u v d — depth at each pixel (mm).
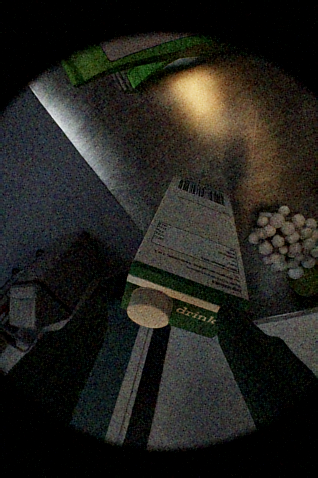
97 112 234
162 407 333
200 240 164
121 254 1712
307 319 312
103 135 253
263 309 360
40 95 227
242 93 193
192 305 134
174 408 321
